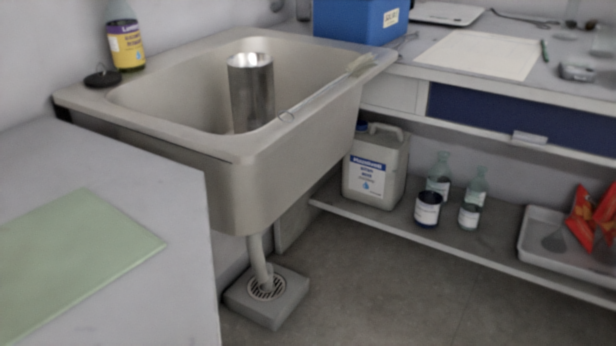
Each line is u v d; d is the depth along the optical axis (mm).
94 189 501
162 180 517
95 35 731
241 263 1334
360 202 1509
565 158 1361
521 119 820
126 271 390
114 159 558
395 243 1510
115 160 556
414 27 1103
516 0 1234
